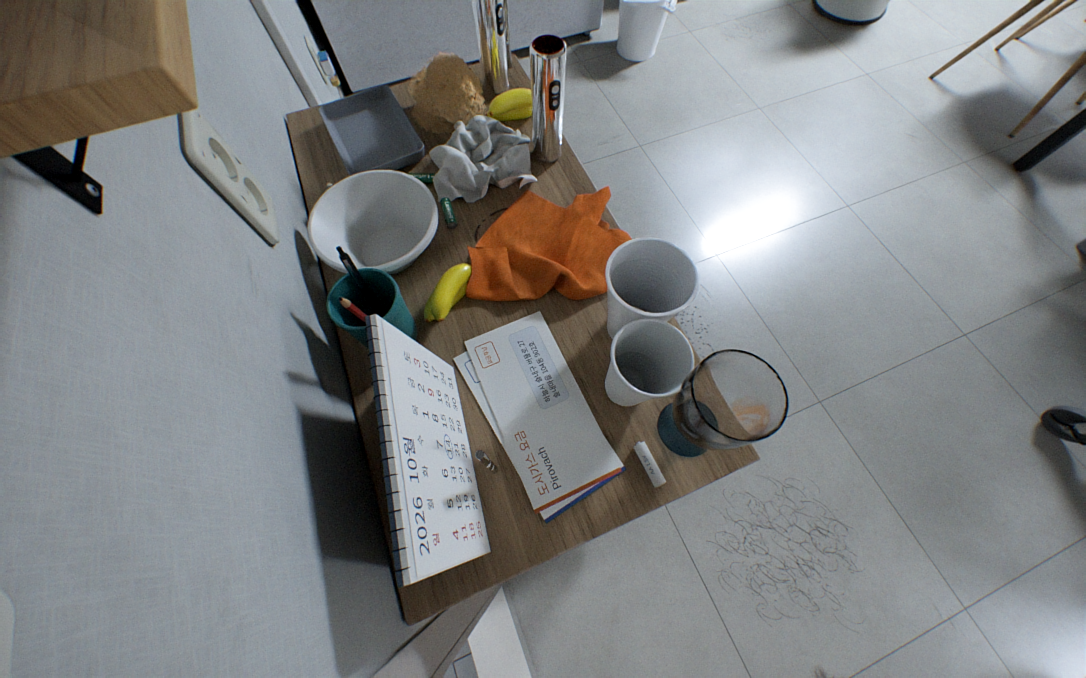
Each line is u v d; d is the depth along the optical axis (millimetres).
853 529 1170
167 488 204
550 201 624
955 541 1158
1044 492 1211
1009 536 1163
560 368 513
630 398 437
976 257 1542
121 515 176
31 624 134
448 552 343
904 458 1249
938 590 1110
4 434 146
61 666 138
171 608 183
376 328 356
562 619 1082
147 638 168
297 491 316
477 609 725
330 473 380
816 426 1287
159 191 287
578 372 515
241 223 393
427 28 1730
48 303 180
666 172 1709
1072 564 1136
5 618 121
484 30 624
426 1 1647
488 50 649
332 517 353
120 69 135
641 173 1707
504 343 527
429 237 513
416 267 576
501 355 520
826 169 1718
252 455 279
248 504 257
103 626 154
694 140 1783
